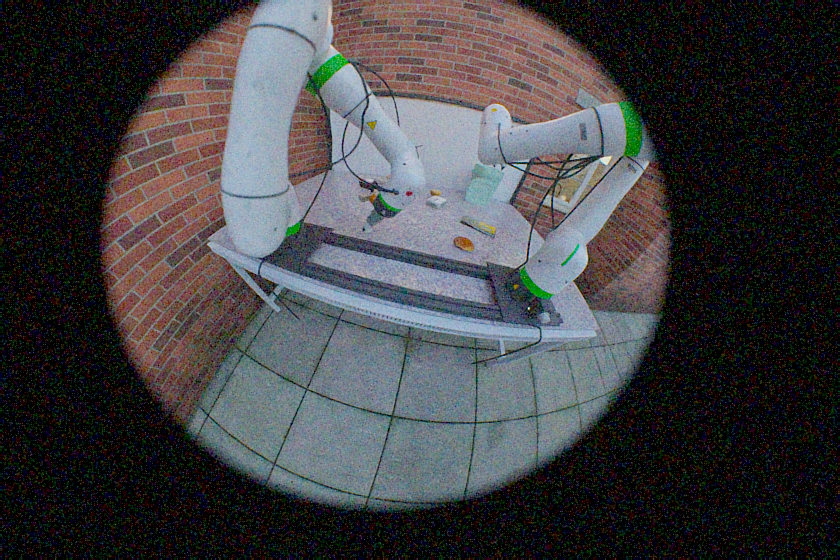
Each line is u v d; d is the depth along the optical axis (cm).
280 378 74.0
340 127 120.0
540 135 23.5
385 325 117.5
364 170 143.9
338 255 55.0
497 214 100.8
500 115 32.6
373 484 28.1
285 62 10.4
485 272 49.0
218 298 72.6
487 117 35.2
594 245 117.5
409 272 51.8
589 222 27.1
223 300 76.5
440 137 109.1
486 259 60.4
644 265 55.3
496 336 36.4
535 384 71.3
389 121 35.6
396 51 73.0
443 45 62.8
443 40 59.9
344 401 70.6
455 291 46.7
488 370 87.8
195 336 52.7
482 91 80.1
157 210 33.0
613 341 75.6
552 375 73.1
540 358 88.2
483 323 38.0
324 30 10.2
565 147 20.7
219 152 56.1
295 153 115.3
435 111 96.6
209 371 56.1
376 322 118.9
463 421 60.1
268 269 46.3
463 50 61.9
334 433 52.9
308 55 11.7
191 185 47.1
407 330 115.3
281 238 29.1
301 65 12.2
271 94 12.6
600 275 101.7
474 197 108.0
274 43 7.8
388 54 75.6
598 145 13.9
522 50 46.2
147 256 30.2
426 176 134.0
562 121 18.2
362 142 126.1
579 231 30.2
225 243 52.4
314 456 38.5
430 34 58.3
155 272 34.0
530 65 52.0
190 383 39.2
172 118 25.2
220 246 50.9
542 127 22.5
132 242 22.9
